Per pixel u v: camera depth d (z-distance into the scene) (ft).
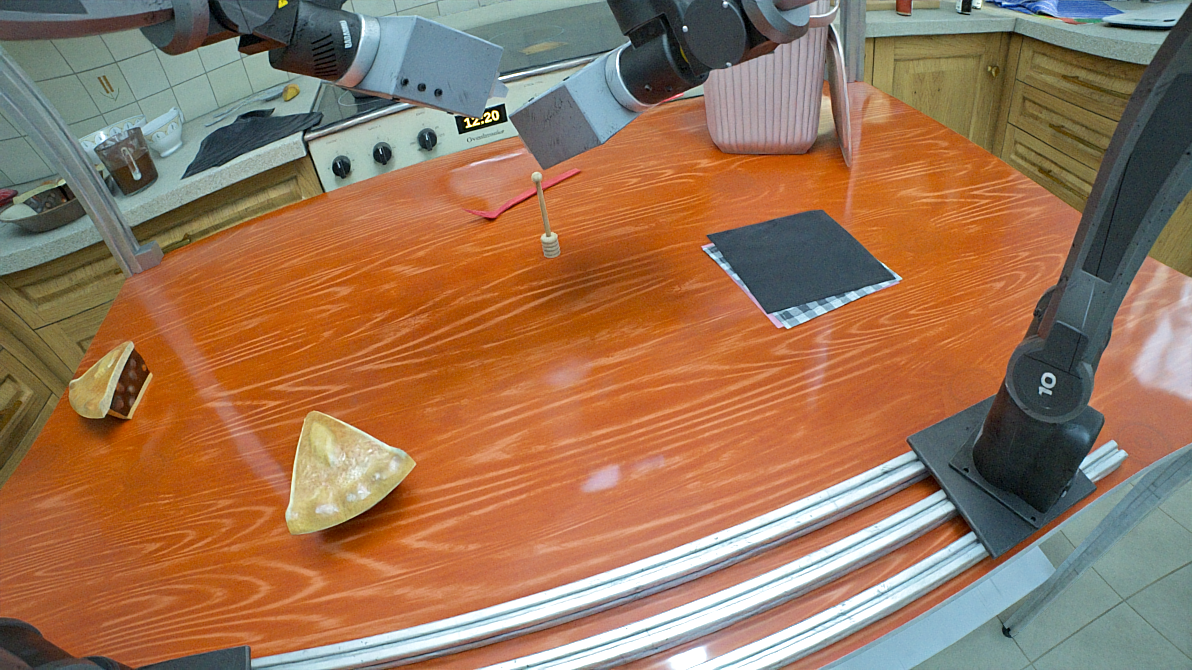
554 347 2.037
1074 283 0.919
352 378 2.043
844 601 1.207
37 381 3.442
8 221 2.968
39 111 2.307
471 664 1.266
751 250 2.301
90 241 3.096
